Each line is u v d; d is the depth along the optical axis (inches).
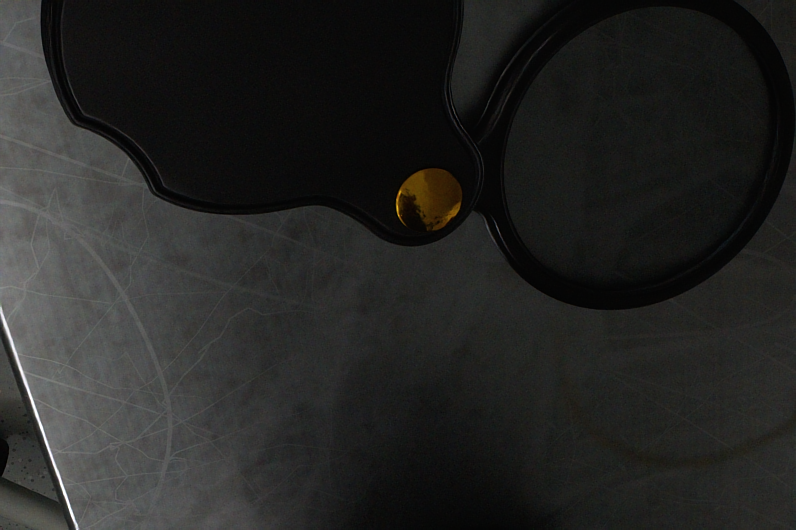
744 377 9.72
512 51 8.03
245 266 8.63
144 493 9.51
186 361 8.96
